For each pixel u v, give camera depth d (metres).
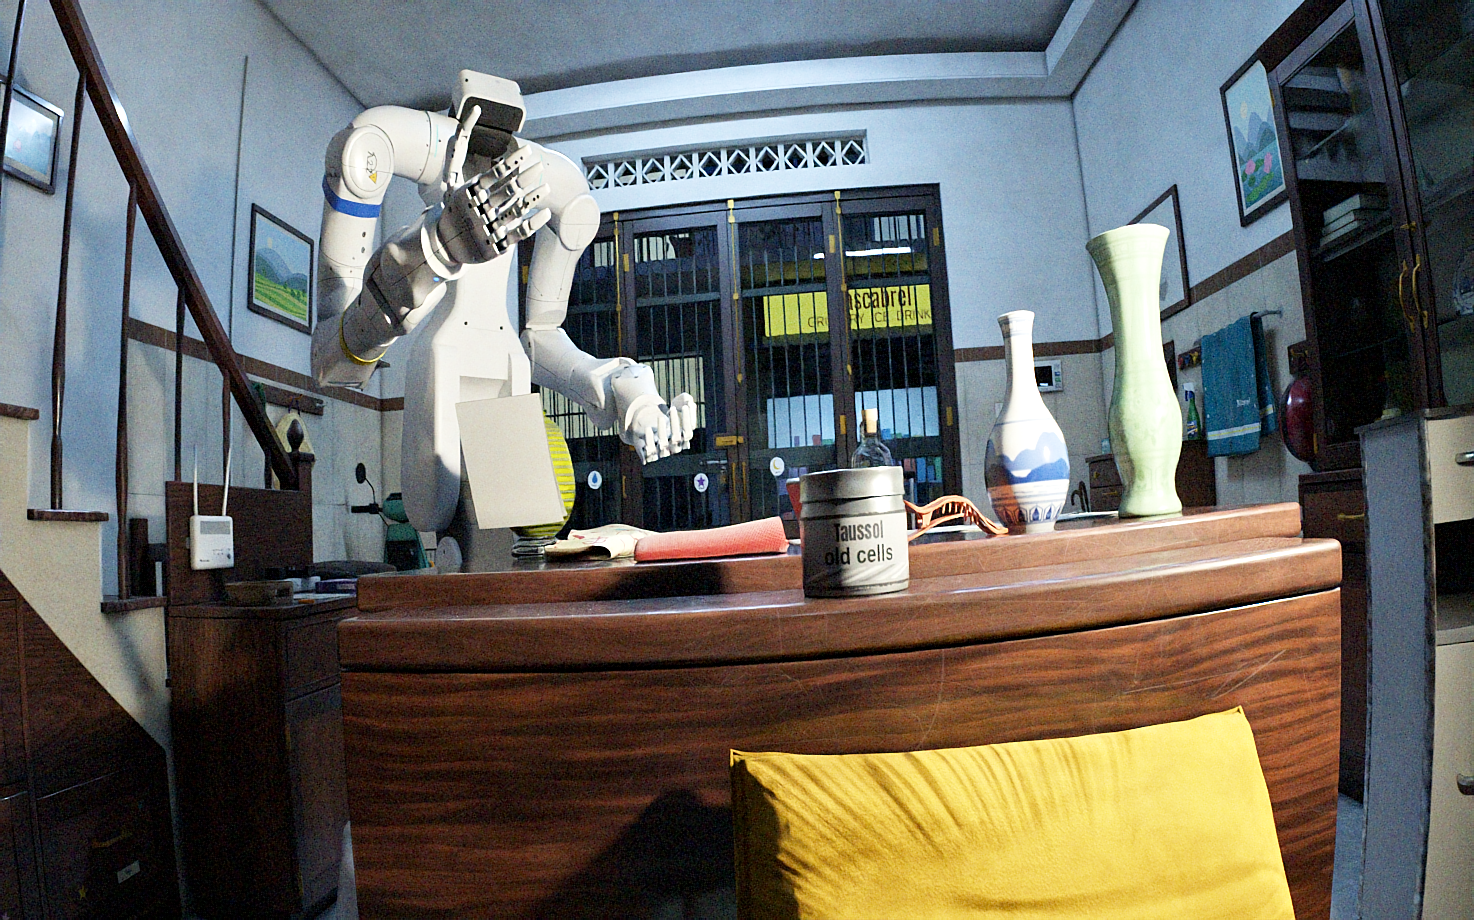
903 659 0.530
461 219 0.914
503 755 0.555
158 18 2.935
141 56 2.838
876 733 0.528
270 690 1.855
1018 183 4.822
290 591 2.025
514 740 0.555
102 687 1.648
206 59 3.306
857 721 0.530
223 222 3.486
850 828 0.431
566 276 1.633
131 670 1.761
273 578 2.332
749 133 5.031
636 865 0.540
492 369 1.395
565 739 0.551
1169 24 3.417
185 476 3.161
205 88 3.310
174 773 1.885
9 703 1.345
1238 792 0.400
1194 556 0.536
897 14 4.449
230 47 3.497
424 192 1.362
